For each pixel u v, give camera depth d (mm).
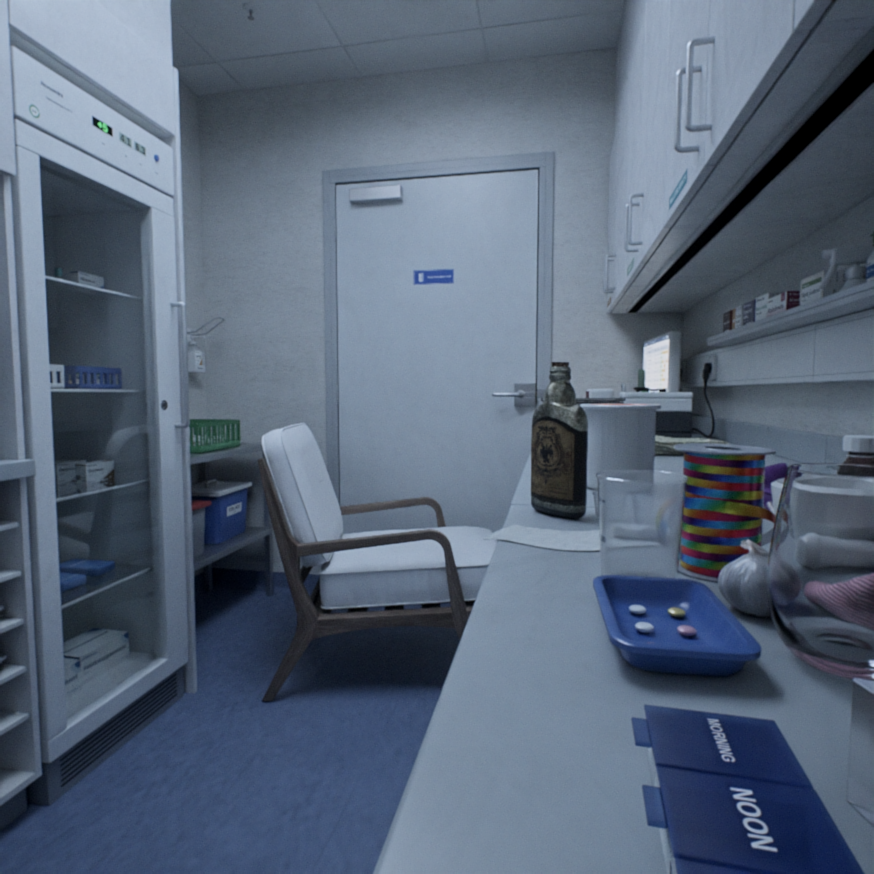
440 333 2837
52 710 1479
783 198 1085
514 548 595
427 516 2917
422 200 2808
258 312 3038
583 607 432
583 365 2727
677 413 1895
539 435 756
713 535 492
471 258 2781
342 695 2041
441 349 2842
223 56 2664
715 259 1582
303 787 1565
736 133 817
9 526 1378
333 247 2915
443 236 2800
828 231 1246
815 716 286
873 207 1071
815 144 849
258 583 3149
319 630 1982
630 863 197
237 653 2371
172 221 1914
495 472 2832
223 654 2362
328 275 2931
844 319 1065
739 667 318
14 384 1375
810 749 260
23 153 1376
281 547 1956
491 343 2791
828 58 631
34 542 1432
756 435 1604
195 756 1699
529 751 258
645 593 431
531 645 367
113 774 1619
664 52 1299
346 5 2314
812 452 1257
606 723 280
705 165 938
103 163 1641
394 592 2025
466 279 2793
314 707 1963
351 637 2525
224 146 3010
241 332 3066
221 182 3027
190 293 2979
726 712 290
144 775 1615
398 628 2621
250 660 2309
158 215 1846
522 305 2748
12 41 1395
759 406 1648
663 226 1286
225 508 2729
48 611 1463
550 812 221
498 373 2794
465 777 241
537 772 244
